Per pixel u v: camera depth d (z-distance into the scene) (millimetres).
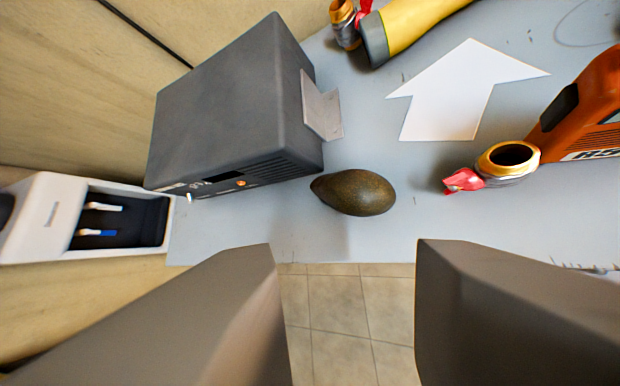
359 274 1110
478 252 54
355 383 1019
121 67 458
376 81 306
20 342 846
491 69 241
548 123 152
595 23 216
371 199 201
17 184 757
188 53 427
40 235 668
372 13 265
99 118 612
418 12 252
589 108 128
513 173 171
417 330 77
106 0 356
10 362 832
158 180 326
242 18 371
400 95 282
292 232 312
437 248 57
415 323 79
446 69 262
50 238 680
